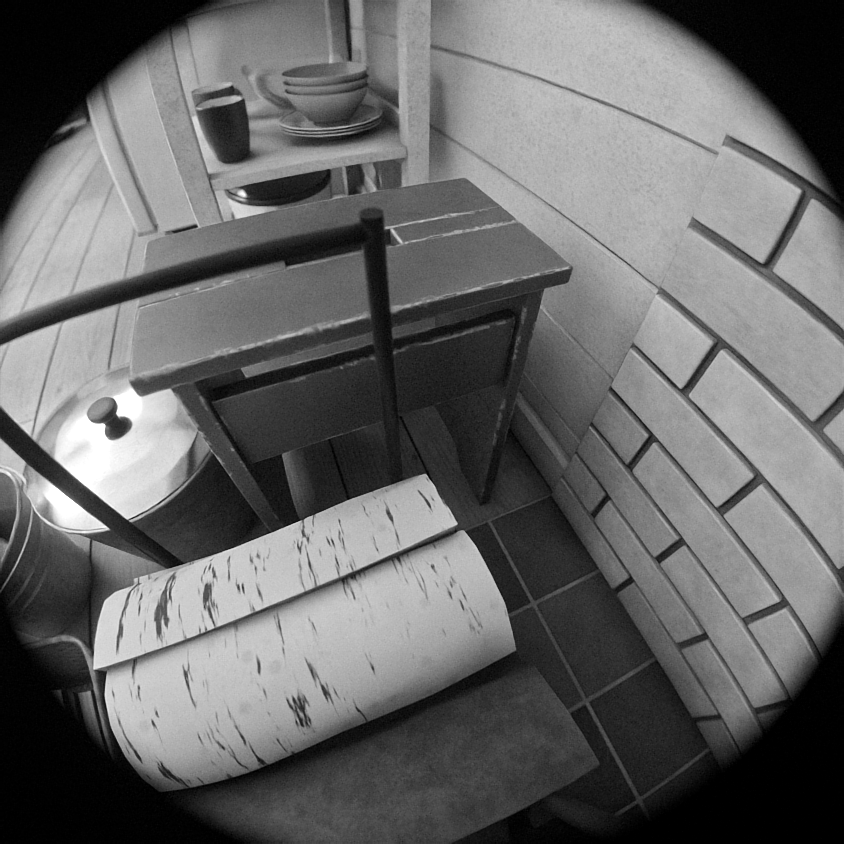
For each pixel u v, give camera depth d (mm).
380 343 271
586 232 484
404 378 409
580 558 648
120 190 1034
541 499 716
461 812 213
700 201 306
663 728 490
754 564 357
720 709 433
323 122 678
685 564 448
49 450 455
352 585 309
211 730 243
